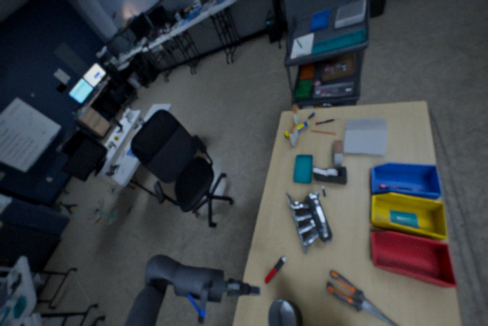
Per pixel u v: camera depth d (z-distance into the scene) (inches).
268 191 39.83
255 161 83.12
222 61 149.74
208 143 107.09
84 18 201.37
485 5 64.37
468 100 53.81
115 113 227.82
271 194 39.14
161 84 199.16
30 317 63.14
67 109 195.68
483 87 53.48
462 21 65.79
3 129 148.76
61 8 186.39
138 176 129.90
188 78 168.91
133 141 61.87
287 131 43.77
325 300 26.77
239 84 120.40
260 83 109.29
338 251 28.72
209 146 105.27
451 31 66.08
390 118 34.25
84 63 205.74
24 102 157.53
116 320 80.14
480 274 38.49
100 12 184.69
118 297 85.83
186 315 65.67
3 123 148.56
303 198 35.34
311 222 30.48
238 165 87.16
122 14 175.53
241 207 75.39
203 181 65.16
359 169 32.78
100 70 209.73
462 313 37.36
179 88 168.42
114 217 119.93
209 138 108.91
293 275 30.22
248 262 34.84
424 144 29.68
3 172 160.87
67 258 125.67
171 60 196.94
